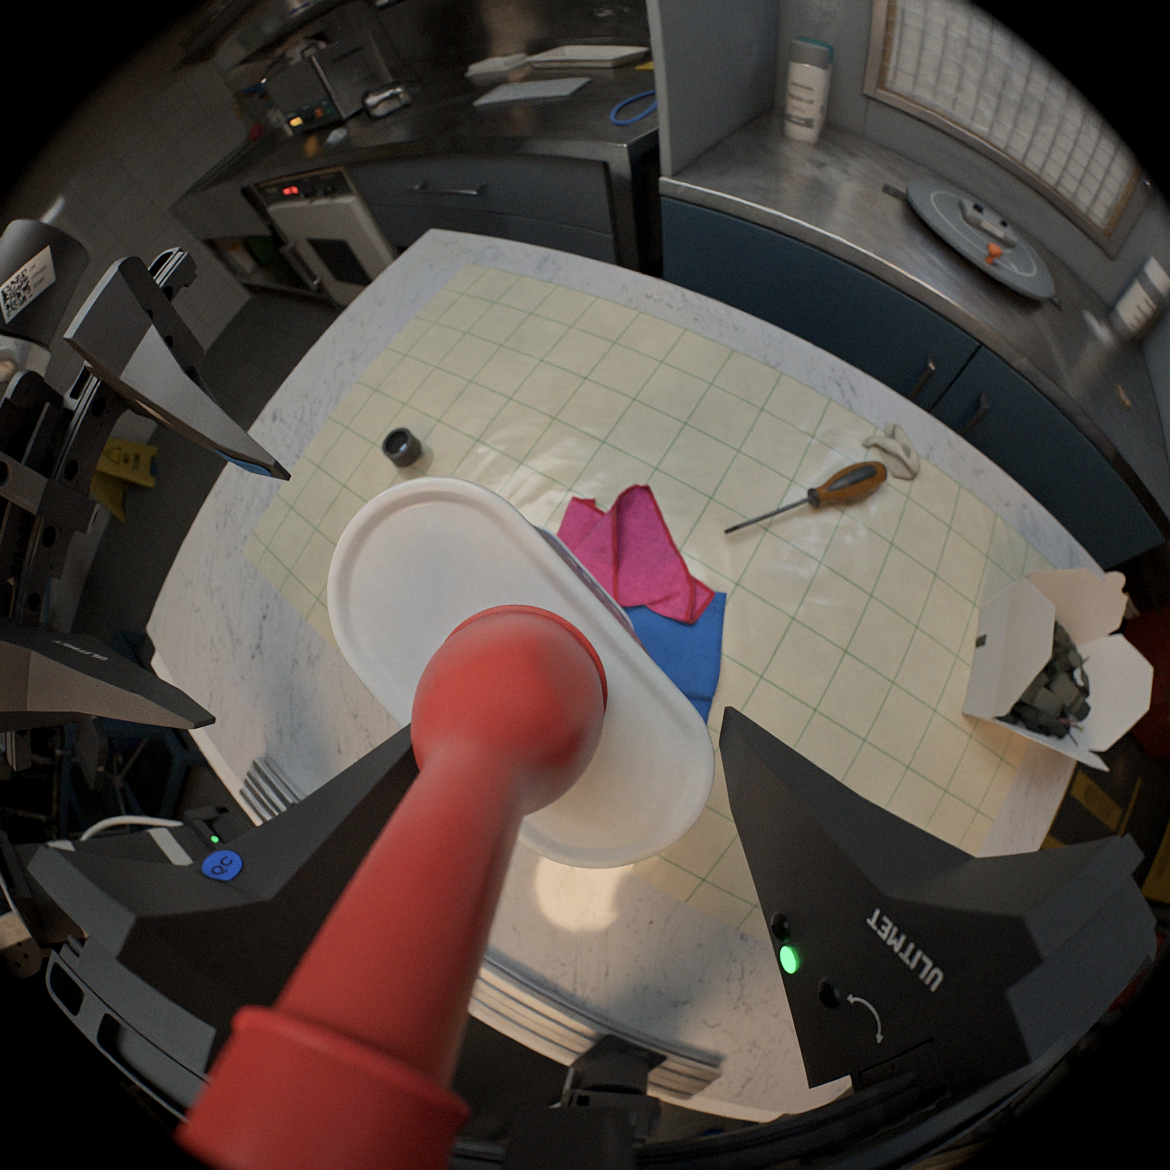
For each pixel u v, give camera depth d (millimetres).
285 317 1760
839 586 394
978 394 440
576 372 487
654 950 337
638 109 456
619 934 346
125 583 1555
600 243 646
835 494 390
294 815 55
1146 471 263
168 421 86
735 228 478
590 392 478
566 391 482
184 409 72
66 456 65
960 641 361
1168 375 217
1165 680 514
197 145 899
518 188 590
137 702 64
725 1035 295
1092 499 375
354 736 425
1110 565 408
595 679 85
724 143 475
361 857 59
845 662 378
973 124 265
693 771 98
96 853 133
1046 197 267
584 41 569
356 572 96
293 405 551
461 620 97
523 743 58
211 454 1605
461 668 68
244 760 436
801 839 58
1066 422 340
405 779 76
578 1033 296
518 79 578
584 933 351
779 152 459
